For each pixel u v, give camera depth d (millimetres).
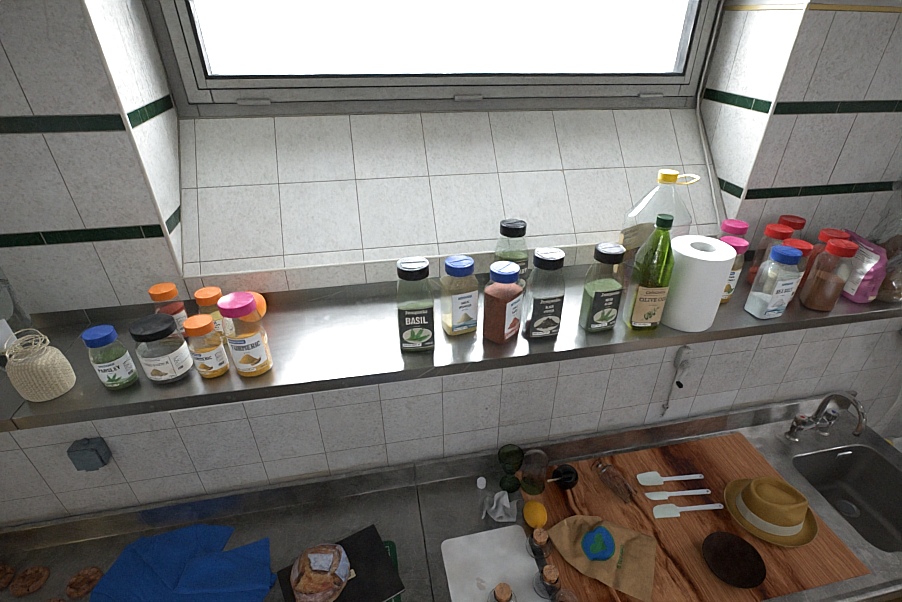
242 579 1392
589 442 1789
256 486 1594
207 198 1205
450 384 1535
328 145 1286
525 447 1729
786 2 1189
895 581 1429
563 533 1504
